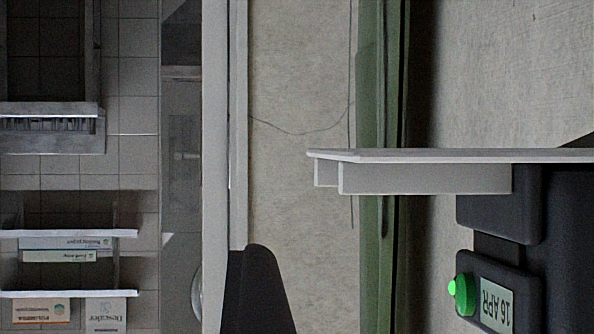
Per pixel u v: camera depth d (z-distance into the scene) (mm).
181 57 3584
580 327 476
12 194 6966
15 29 6946
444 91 1523
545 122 1104
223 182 2077
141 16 6999
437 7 1563
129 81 7002
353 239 1876
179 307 4182
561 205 477
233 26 1923
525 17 1166
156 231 7033
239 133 1847
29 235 6679
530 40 1150
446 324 1514
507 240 519
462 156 451
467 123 1402
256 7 1857
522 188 481
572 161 455
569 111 1036
